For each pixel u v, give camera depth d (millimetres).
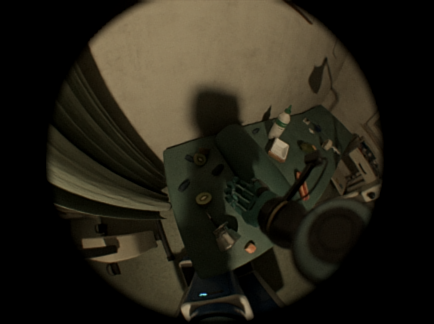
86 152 128
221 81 351
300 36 182
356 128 473
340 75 416
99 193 125
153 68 215
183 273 387
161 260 524
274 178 294
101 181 137
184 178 395
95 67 100
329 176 371
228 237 220
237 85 390
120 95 220
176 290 343
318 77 450
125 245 289
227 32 185
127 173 265
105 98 192
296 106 708
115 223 641
